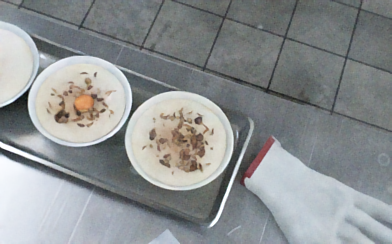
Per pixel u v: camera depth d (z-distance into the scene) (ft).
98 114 2.308
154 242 2.205
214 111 2.354
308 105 5.684
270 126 2.522
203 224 2.239
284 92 5.726
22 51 2.415
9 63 2.388
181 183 2.216
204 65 5.787
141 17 5.977
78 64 2.392
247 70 5.802
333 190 2.342
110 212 2.296
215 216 2.258
